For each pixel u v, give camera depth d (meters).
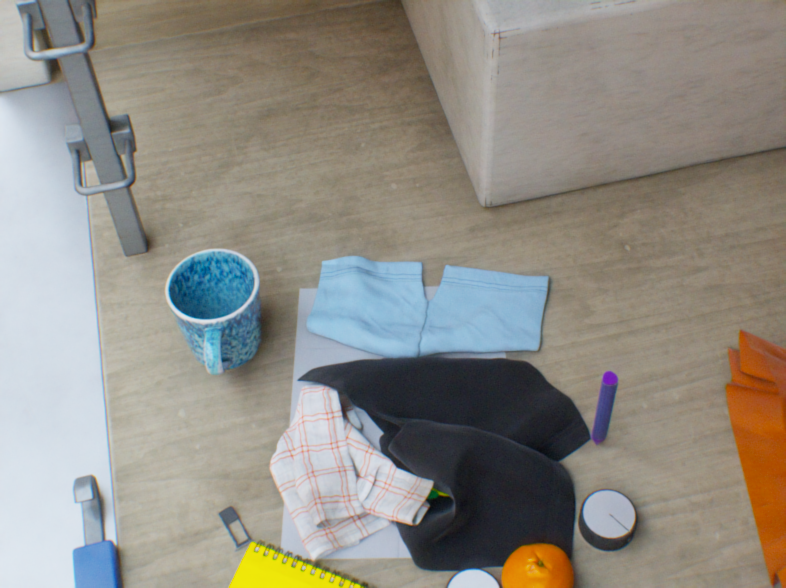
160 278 1.170
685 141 1.207
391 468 0.999
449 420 1.040
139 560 0.974
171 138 1.301
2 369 1.101
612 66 1.094
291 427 1.049
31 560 0.974
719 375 1.077
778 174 1.240
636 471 1.015
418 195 1.234
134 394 1.081
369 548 0.974
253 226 1.212
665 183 1.236
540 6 1.040
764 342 0.991
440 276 1.162
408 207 1.224
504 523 0.982
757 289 1.141
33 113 1.330
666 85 1.133
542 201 1.224
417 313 1.125
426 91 1.340
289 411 1.064
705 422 1.045
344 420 1.037
